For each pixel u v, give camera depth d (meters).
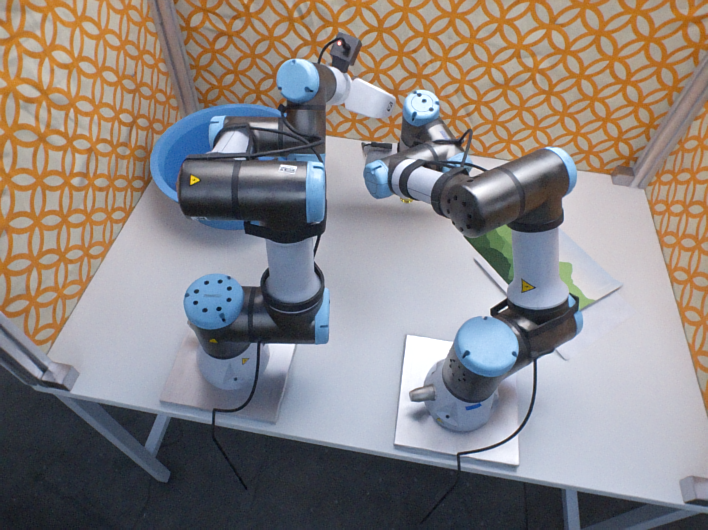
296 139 0.753
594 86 1.064
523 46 1.022
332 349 0.919
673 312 0.993
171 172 1.112
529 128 1.176
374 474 1.515
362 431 0.827
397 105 1.189
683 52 0.973
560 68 1.045
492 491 1.495
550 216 0.650
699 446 0.828
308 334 0.732
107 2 0.908
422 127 0.836
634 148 1.169
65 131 0.852
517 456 0.795
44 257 0.848
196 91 1.256
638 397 0.879
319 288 0.718
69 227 0.903
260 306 0.727
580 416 0.854
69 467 1.496
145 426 1.581
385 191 0.782
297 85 0.718
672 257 1.047
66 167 0.869
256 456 1.536
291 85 0.721
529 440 0.826
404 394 0.854
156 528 1.403
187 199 0.564
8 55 0.705
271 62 1.153
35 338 0.856
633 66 1.014
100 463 1.506
